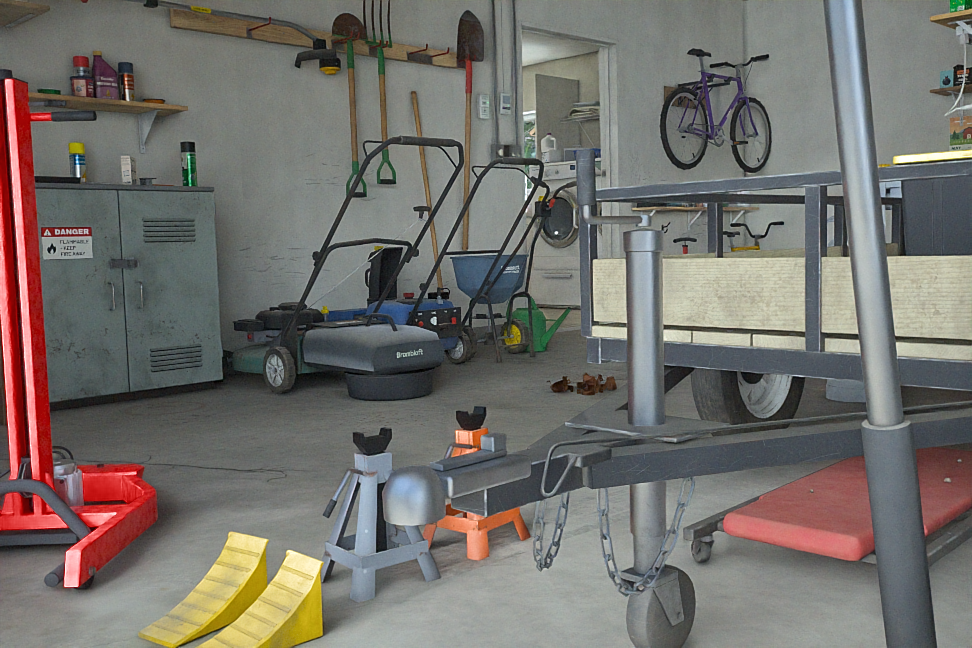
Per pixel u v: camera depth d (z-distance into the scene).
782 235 8.134
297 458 2.941
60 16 4.297
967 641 1.516
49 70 4.272
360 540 1.781
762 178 1.838
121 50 4.492
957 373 1.631
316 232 5.277
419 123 5.687
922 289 1.653
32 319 2.057
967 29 4.273
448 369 4.901
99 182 4.180
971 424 1.484
